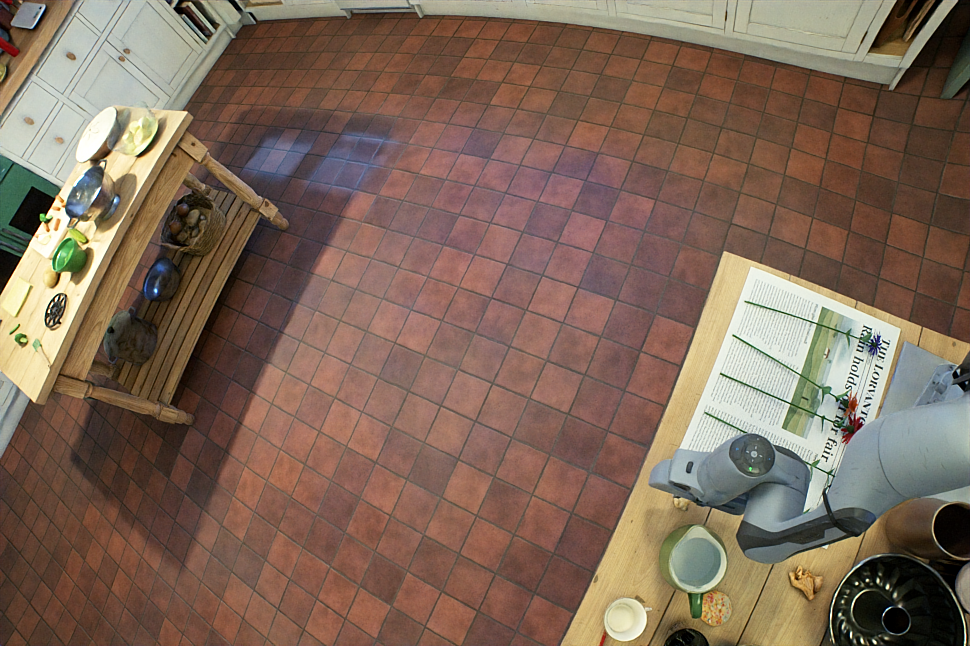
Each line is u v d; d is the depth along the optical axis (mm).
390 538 2033
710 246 1962
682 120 2133
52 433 2880
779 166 1956
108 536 2503
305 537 2138
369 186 2515
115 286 1825
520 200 2247
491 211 2273
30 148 2567
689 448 1101
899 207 1769
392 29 2844
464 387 2102
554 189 2215
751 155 2003
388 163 2520
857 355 1034
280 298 2496
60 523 2658
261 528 2212
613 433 1898
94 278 1684
